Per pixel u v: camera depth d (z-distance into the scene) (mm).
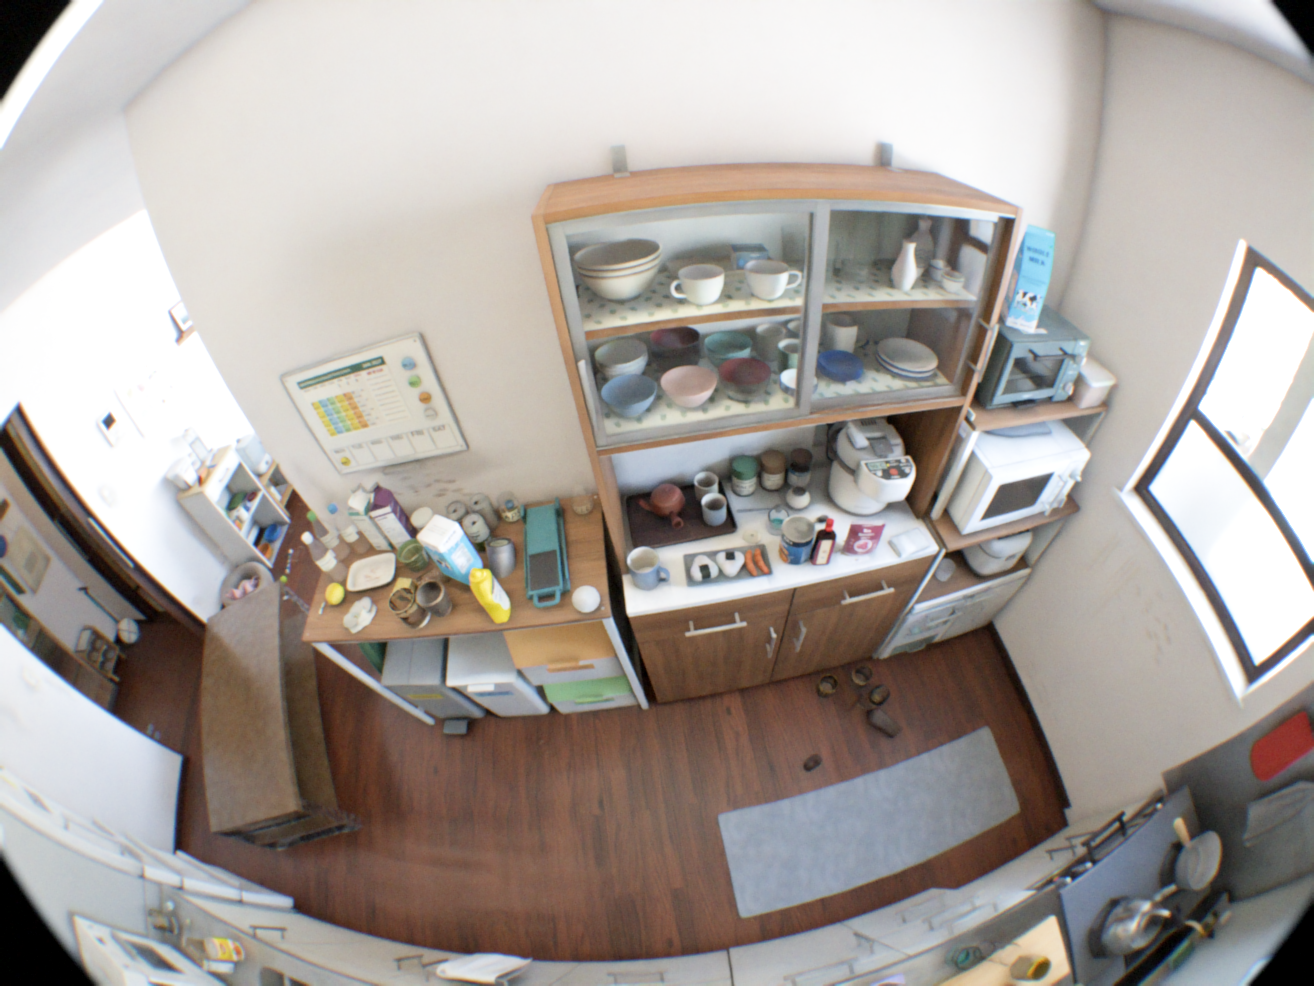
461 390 1152
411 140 696
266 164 614
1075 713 1238
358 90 580
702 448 1394
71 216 481
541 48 620
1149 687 889
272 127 559
